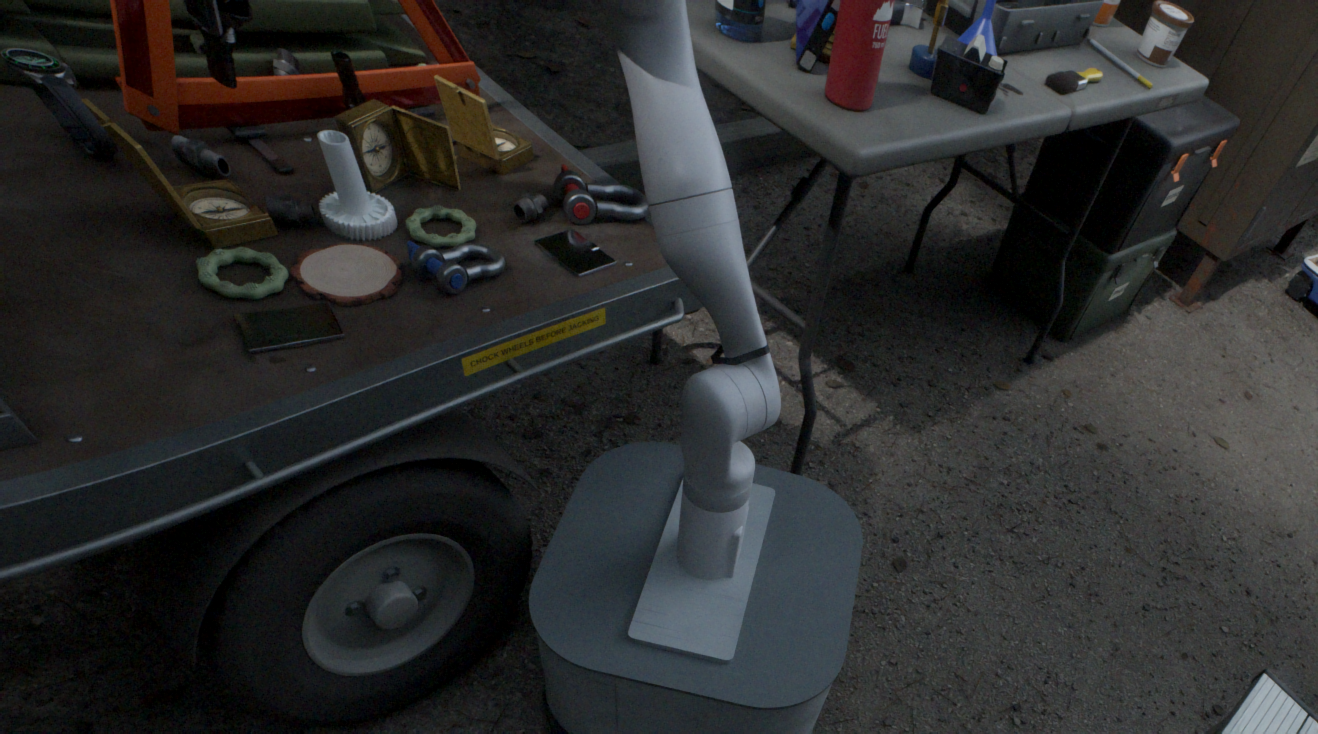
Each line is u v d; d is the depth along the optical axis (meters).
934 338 2.079
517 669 1.313
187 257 0.775
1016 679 1.555
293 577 0.857
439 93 0.911
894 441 1.814
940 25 1.115
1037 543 1.764
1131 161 1.797
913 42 1.229
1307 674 1.786
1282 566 1.968
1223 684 1.695
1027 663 1.582
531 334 0.847
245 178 0.858
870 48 0.965
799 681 1.072
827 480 1.702
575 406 1.644
